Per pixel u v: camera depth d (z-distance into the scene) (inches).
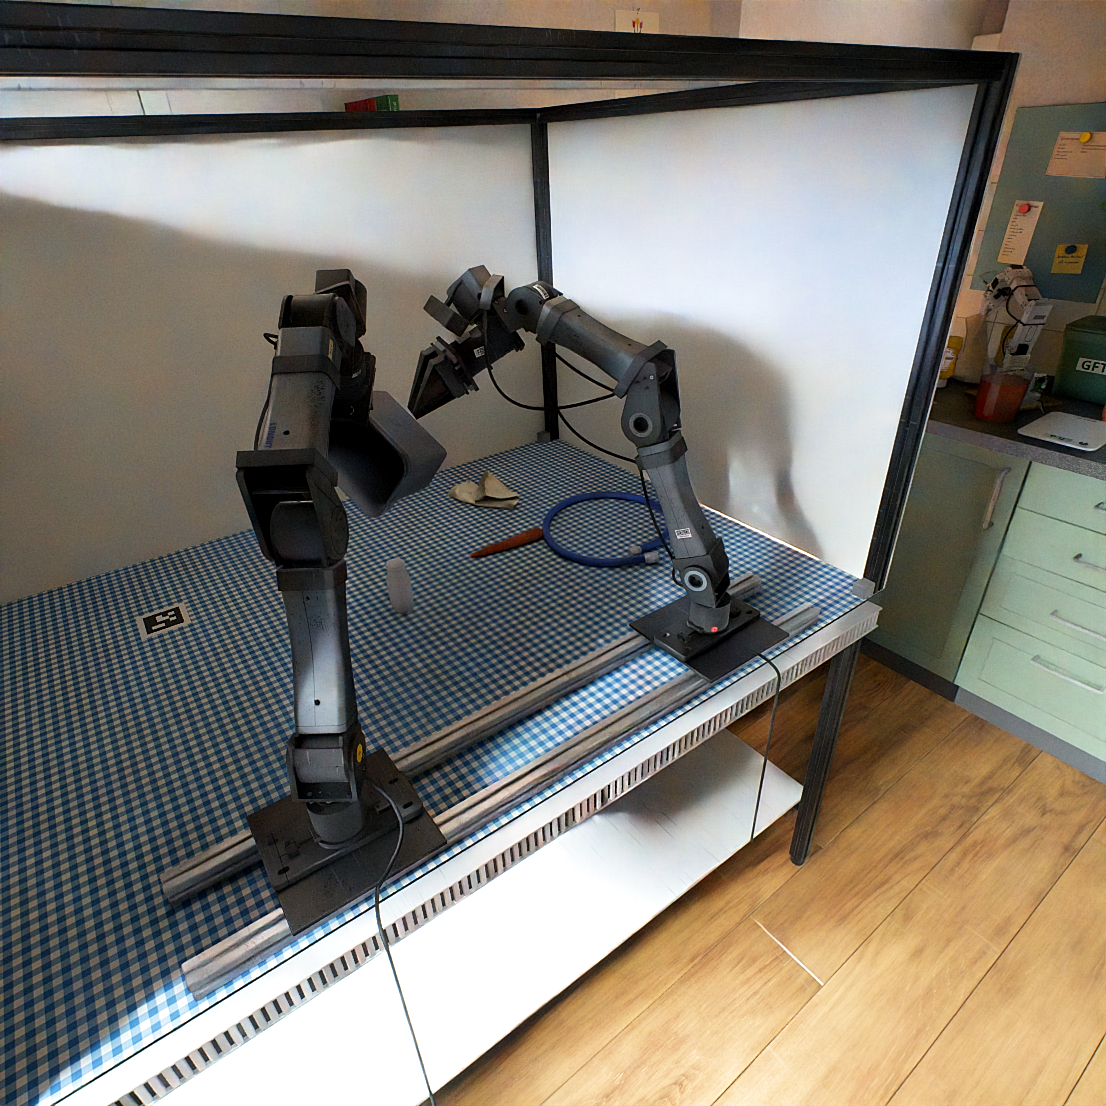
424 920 32.19
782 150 45.94
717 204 51.53
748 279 51.51
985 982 57.75
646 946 61.55
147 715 42.74
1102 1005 55.87
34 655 48.54
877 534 48.48
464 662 45.83
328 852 31.69
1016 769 76.59
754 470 57.30
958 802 73.20
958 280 39.48
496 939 53.61
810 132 44.00
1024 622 72.86
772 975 58.97
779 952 60.60
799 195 46.02
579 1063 53.95
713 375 57.48
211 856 32.59
